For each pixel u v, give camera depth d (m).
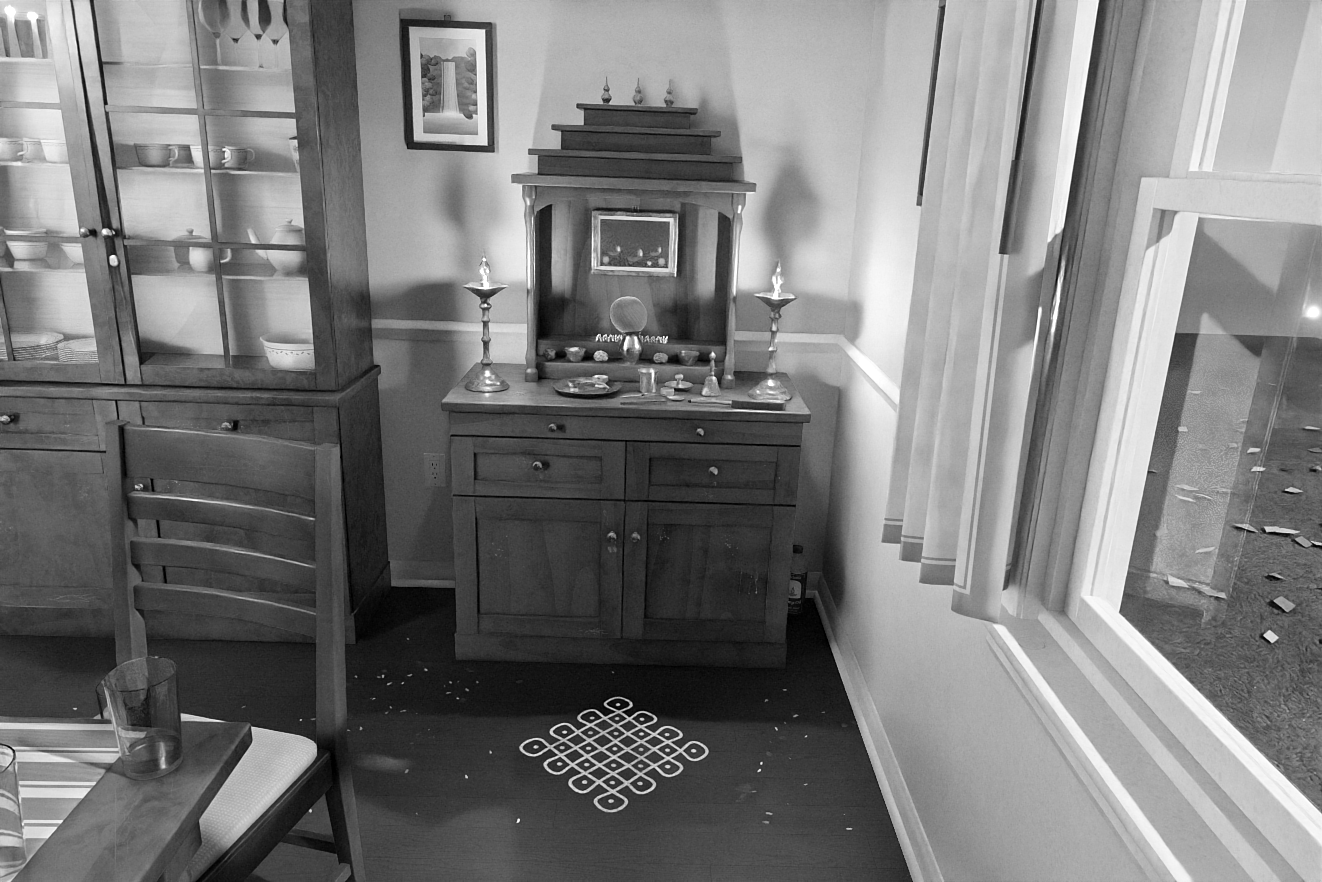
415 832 2.062
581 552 2.659
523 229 2.884
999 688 1.605
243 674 2.647
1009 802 1.546
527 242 2.626
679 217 2.829
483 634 2.725
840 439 3.000
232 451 1.599
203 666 2.679
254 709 2.486
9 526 2.702
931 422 1.512
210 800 1.051
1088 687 1.323
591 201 2.812
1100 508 1.381
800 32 2.725
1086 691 1.313
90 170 2.435
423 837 2.048
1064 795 1.348
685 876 1.965
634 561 2.661
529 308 2.681
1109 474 1.365
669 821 2.125
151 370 2.602
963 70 1.360
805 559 3.228
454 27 2.694
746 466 2.587
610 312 2.754
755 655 2.767
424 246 2.896
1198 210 1.144
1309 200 0.950
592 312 2.912
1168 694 1.176
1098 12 1.290
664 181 2.537
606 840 2.059
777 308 2.590
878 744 2.352
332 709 1.614
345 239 2.660
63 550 2.726
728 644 2.755
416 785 2.214
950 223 1.421
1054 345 1.398
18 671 2.620
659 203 2.816
